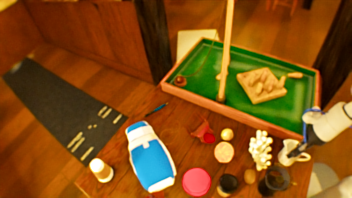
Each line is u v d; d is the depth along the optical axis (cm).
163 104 87.7
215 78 94.3
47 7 218.6
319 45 222.2
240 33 253.9
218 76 91.4
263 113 77.0
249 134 73.3
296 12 292.1
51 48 291.4
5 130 178.4
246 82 86.5
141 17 138.8
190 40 176.5
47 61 264.2
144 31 148.3
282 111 76.4
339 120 39.9
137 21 147.4
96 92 203.2
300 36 239.4
